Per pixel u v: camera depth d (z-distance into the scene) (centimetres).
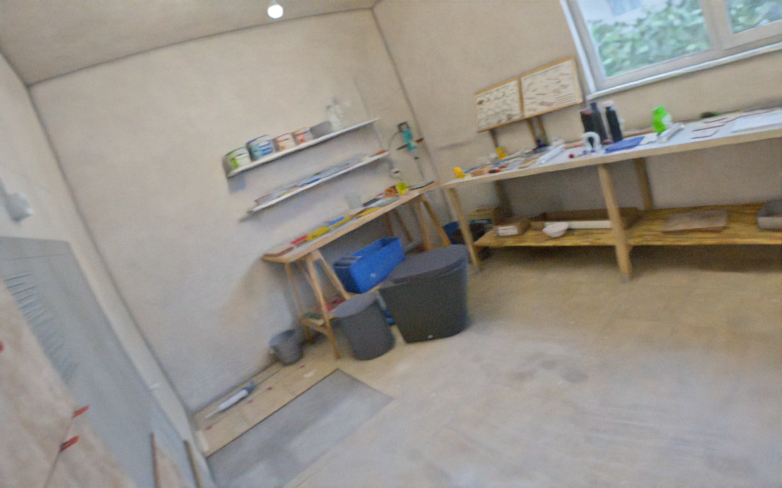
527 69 270.0
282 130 307.3
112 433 80.2
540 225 286.0
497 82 294.6
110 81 234.3
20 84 188.6
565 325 203.4
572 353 179.6
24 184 116.3
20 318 60.1
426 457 154.0
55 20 163.0
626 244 213.3
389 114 366.9
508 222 316.6
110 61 233.7
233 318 282.0
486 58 291.8
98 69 229.4
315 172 323.1
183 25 237.6
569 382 162.3
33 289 77.1
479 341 223.3
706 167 204.7
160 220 254.7
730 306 157.1
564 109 262.5
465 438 156.3
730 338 140.6
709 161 201.9
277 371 276.3
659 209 235.0
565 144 270.6
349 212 317.2
